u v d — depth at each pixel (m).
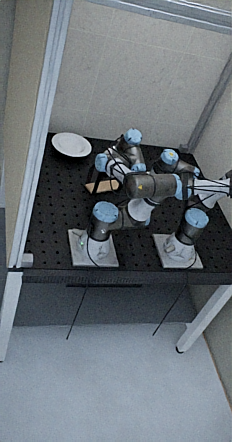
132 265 1.615
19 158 1.256
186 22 0.945
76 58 1.856
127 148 1.519
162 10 0.925
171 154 1.586
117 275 1.561
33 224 1.623
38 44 0.993
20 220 1.292
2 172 2.155
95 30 1.785
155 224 1.825
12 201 1.385
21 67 1.344
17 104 1.406
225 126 2.053
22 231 1.336
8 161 1.626
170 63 1.959
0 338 1.793
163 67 1.967
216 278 1.696
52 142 1.973
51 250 1.555
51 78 0.981
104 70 1.921
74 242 1.598
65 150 2.009
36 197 1.737
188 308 2.184
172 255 1.670
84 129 2.129
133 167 1.494
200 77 2.043
